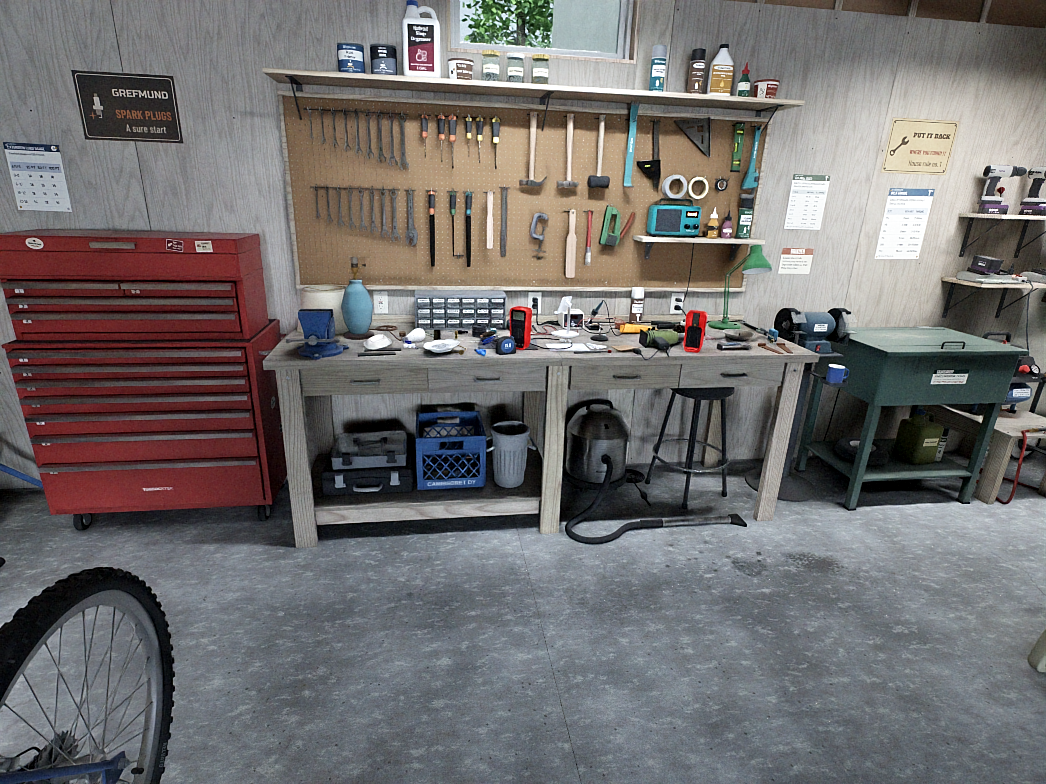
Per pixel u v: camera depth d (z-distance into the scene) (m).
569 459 3.093
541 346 2.543
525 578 2.402
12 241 2.172
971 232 3.242
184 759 1.604
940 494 3.213
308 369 2.294
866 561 2.590
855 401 3.507
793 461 3.562
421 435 2.957
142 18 2.362
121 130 2.480
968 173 3.121
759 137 2.832
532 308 3.006
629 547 2.637
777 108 2.693
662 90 2.600
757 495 2.871
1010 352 2.798
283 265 2.762
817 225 3.090
